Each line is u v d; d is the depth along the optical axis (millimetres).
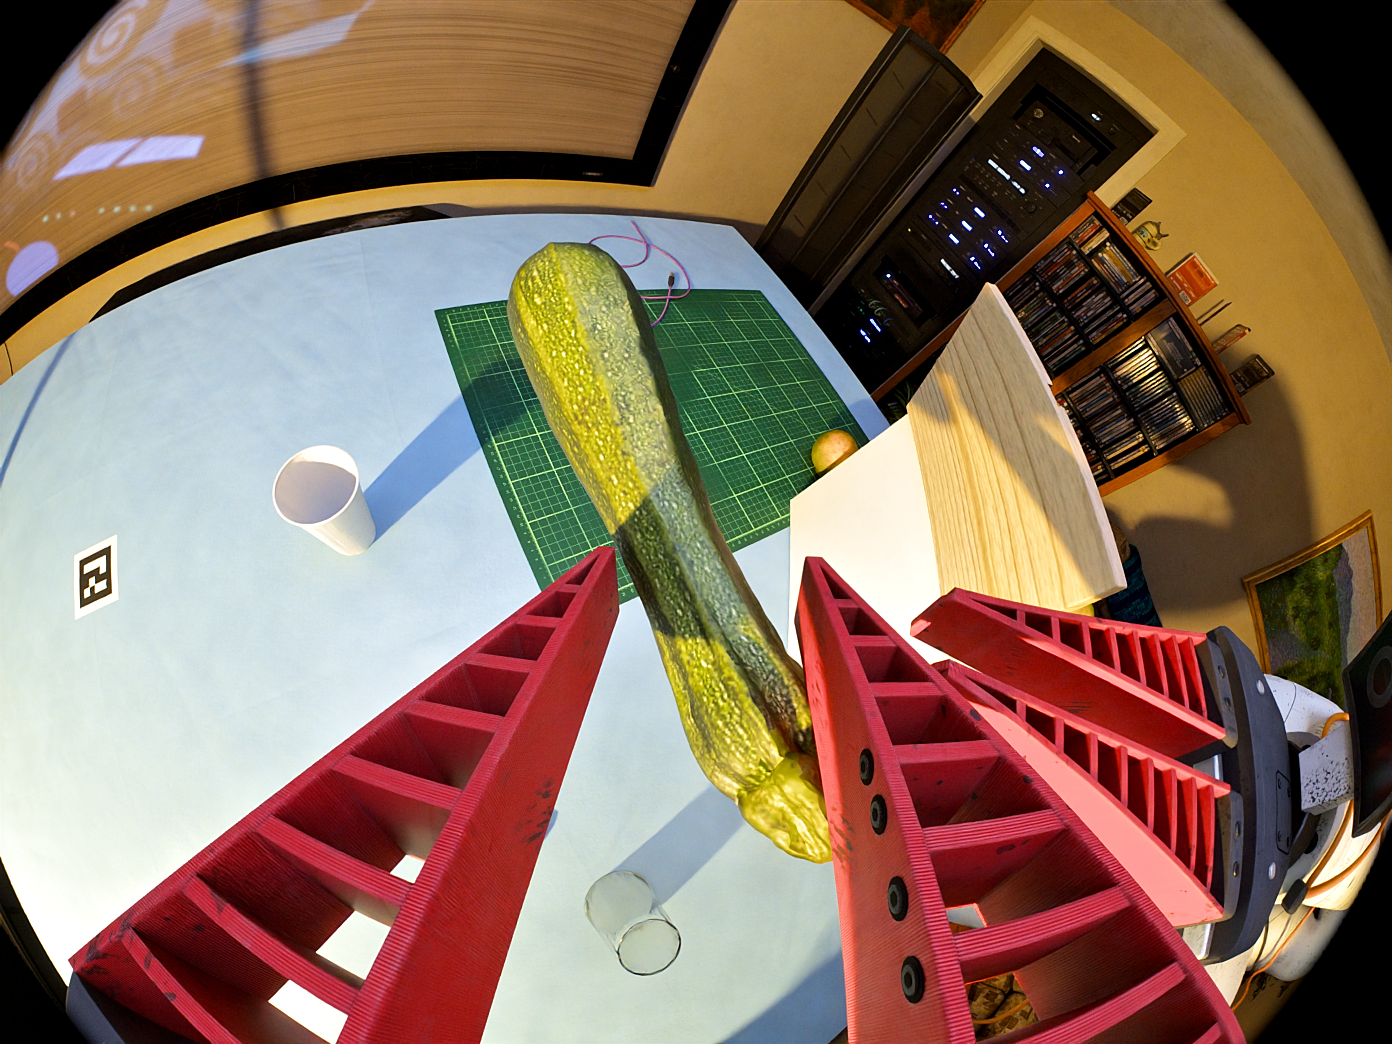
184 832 182
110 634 204
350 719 289
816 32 778
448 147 796
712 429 554
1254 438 694
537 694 54
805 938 341
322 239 446
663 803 358
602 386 92
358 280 445
